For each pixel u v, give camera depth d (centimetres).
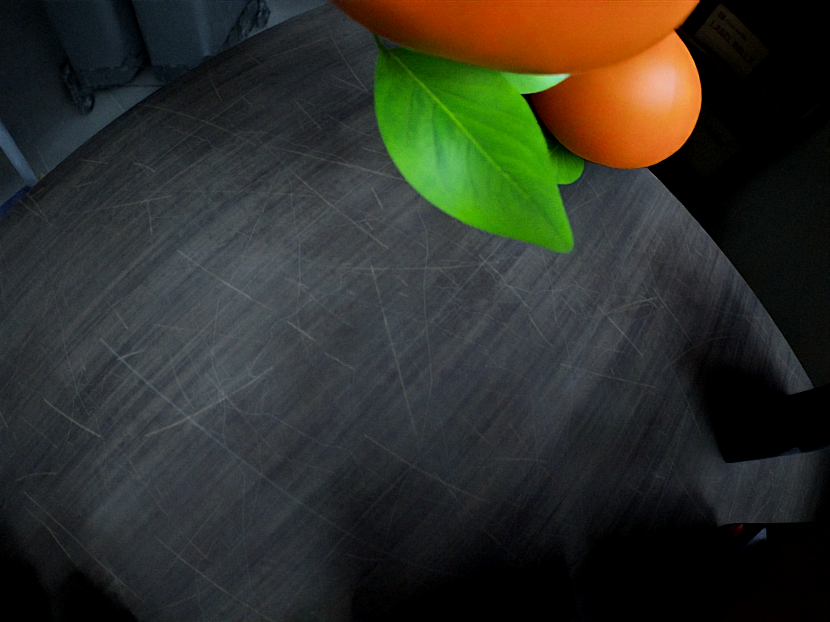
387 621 14.3
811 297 53.4
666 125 16.7
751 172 114.3
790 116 90.8
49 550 11.7
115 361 15.4
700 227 25.7
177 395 15.7
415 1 5.3
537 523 16.9
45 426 13.6
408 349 18.4
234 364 16.7
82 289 16.0
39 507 12.3
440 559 15.6
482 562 15.9
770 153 106.0
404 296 19.2
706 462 19.6
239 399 16.2
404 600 14.7
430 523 16.1
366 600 14.5
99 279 16.4
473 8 5.1
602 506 17.7
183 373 16.0
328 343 17.8
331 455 16.3
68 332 15.2
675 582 14.2
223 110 20.6
